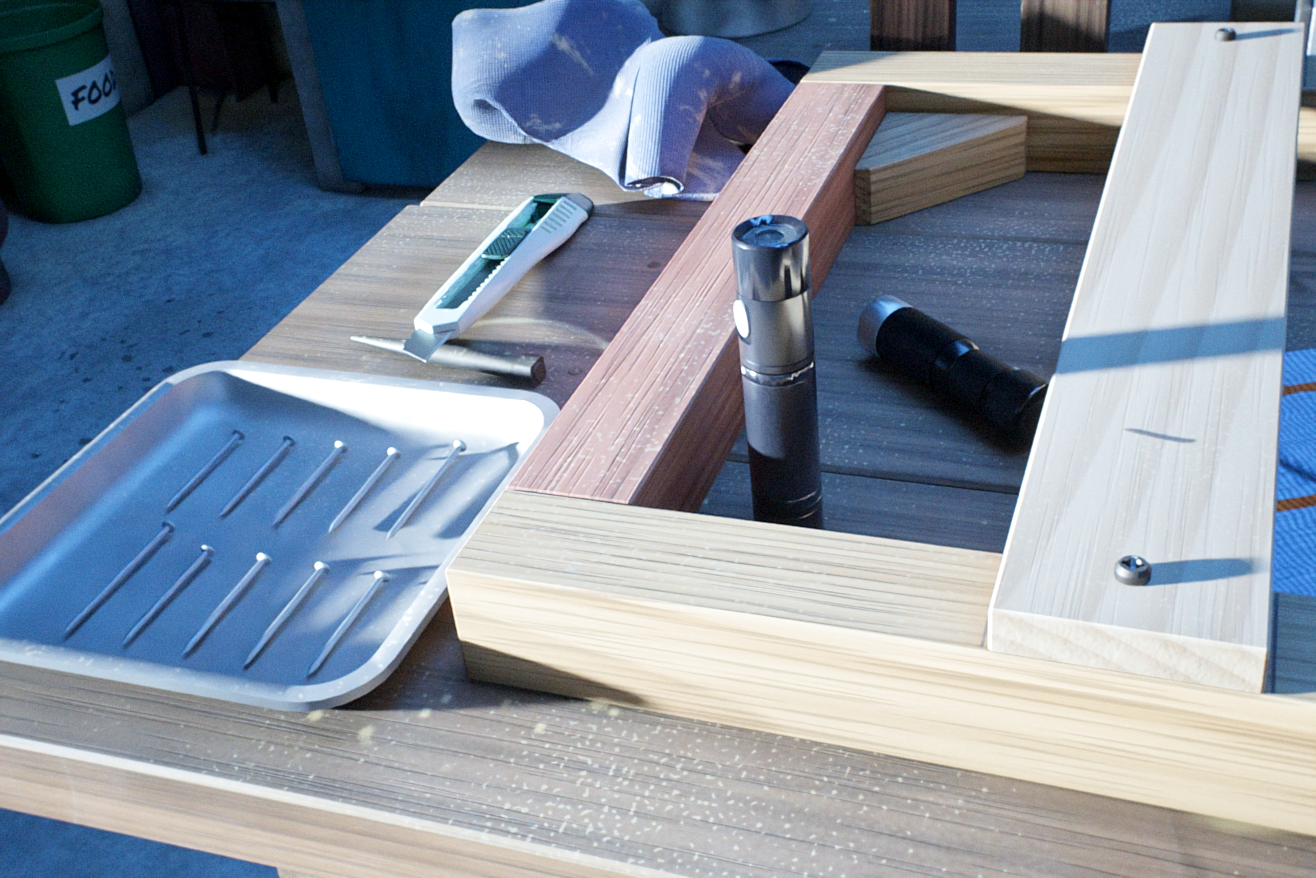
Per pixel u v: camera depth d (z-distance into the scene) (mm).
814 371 508
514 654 484
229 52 3167
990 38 945
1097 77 754
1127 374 499
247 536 577
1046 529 436
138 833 502
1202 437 466
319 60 2630
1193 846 414
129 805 495
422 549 558
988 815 429
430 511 578
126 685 515
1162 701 406
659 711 475
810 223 669
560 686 484
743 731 466
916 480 568
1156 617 400
